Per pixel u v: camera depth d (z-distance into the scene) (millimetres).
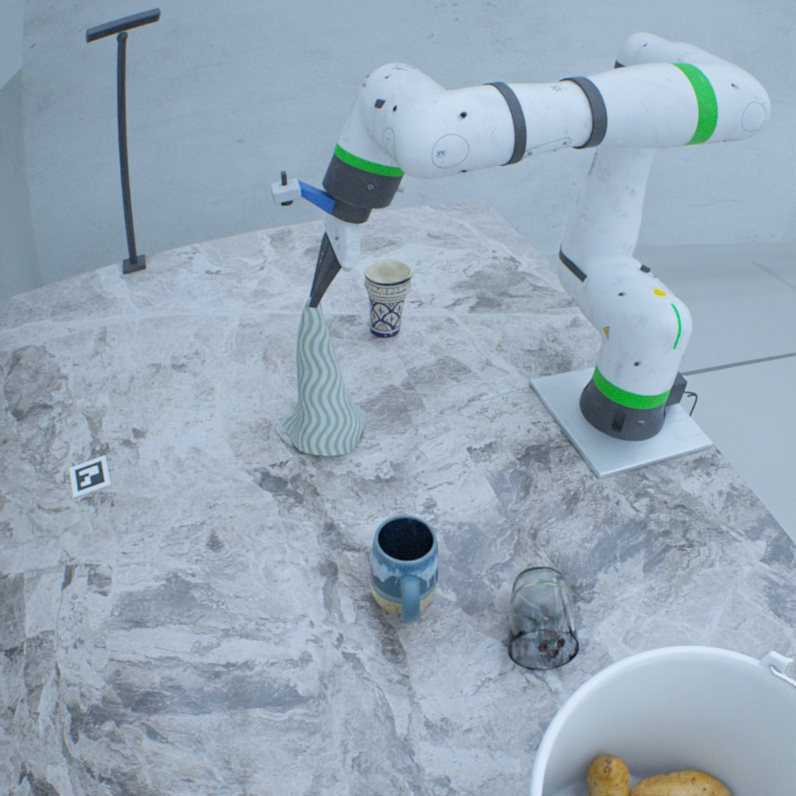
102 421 1090
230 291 1386
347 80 2061
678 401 1280
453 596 975
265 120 2038
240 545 974
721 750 723
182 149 1961
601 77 745
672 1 2252
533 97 709
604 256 1152
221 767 752
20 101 1437
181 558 940
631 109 748
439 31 2050
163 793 711
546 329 1429
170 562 932
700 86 760
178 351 1237
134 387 1156
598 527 1096
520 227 2890
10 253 1511
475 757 822
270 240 1545
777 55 2634
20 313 1269
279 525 1009
